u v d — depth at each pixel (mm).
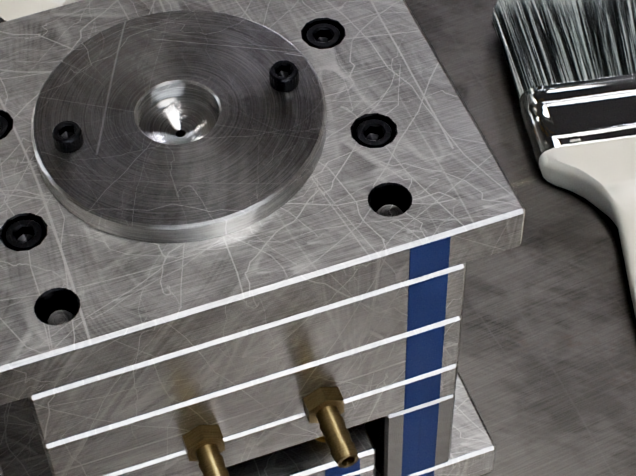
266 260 517
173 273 514
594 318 706
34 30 584
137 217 518
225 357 530
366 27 580
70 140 532
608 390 683
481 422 652
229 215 518
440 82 563
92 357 505
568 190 751
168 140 551
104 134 541
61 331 502
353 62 570
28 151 548
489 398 682
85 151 536
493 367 692
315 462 612
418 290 540
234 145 536
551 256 728
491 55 806
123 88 554
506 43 789
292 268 515
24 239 532
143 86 554
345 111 555
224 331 519
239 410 558
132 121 544
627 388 683
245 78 555
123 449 551
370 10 586
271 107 546
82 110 548
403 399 590
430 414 605
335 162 541
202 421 555
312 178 537
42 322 504
